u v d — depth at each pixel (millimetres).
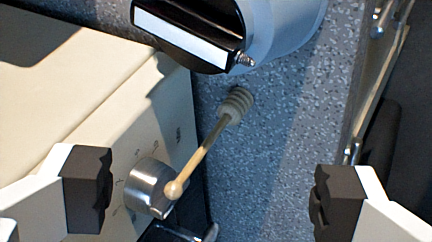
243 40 251
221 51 246
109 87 331
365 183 118
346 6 279
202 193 461
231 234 520
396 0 395
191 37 250
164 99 336
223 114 356
